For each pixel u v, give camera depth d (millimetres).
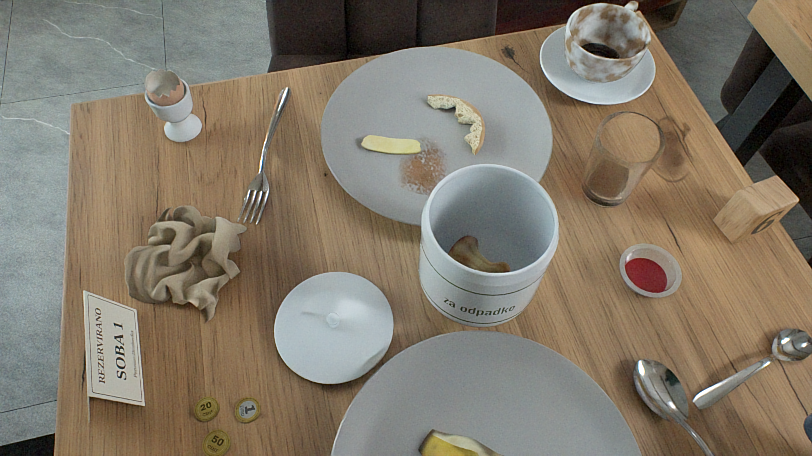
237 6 1958
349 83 743
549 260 508
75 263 636
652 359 592
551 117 749
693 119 750
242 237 655
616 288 630
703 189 696
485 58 765
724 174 708
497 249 636
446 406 557
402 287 627
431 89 760
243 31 1899
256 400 563
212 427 553
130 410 560
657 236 663
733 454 548
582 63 728
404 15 1127
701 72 1834
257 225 663
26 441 1261
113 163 703
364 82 752
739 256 652
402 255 647
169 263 612
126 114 742
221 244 600
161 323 603
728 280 637
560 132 737
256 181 688
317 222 666
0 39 1861
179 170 700
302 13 1124
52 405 1301
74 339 594
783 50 857
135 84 1778
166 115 679
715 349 598
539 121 718
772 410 569
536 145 704
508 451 538
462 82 764
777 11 855
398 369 561
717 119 1739
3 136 1670
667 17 1922
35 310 1411
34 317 1402
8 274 1457
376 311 600
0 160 1629
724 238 663
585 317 613
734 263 647
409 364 565
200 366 582
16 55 1828
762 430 559
